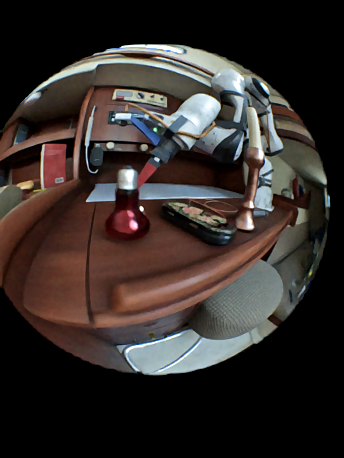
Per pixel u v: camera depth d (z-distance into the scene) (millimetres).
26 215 87
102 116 404
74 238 158
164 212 247
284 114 175
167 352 234
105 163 727
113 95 364
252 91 158
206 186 1020
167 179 930
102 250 142
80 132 371
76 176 419
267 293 180
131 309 66
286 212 412
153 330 216
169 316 192
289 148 403
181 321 254
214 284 98
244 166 801
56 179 397
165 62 197
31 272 73
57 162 379
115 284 96
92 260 122
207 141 275
